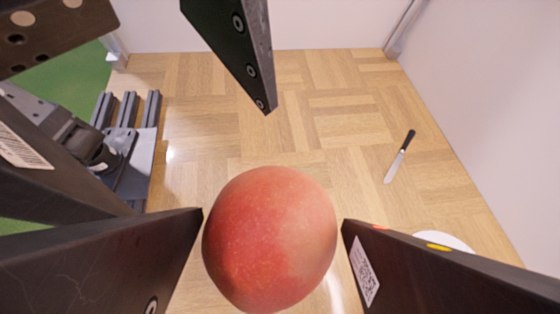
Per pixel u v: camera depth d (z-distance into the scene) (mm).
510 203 467
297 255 81
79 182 69
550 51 385
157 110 546
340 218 469
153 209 446
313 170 521
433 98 633
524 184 440
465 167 558
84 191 67
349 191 502
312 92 651
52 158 67
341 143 567
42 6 61
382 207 490
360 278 80
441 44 592
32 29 64
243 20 75
